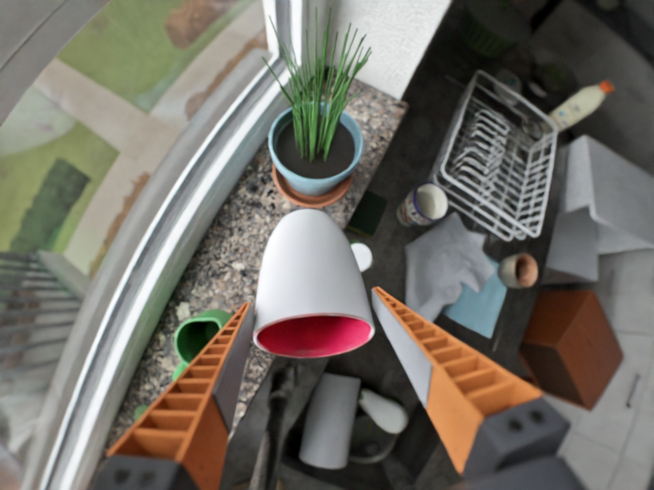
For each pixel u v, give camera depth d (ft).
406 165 2.167
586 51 3.935
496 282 2.066
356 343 0.649
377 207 1.956
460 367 0.288
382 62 1.320
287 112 1.049
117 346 1.014
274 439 0.951
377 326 1.933
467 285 2.038
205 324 1.202
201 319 0.929
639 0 3.269
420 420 2.197
